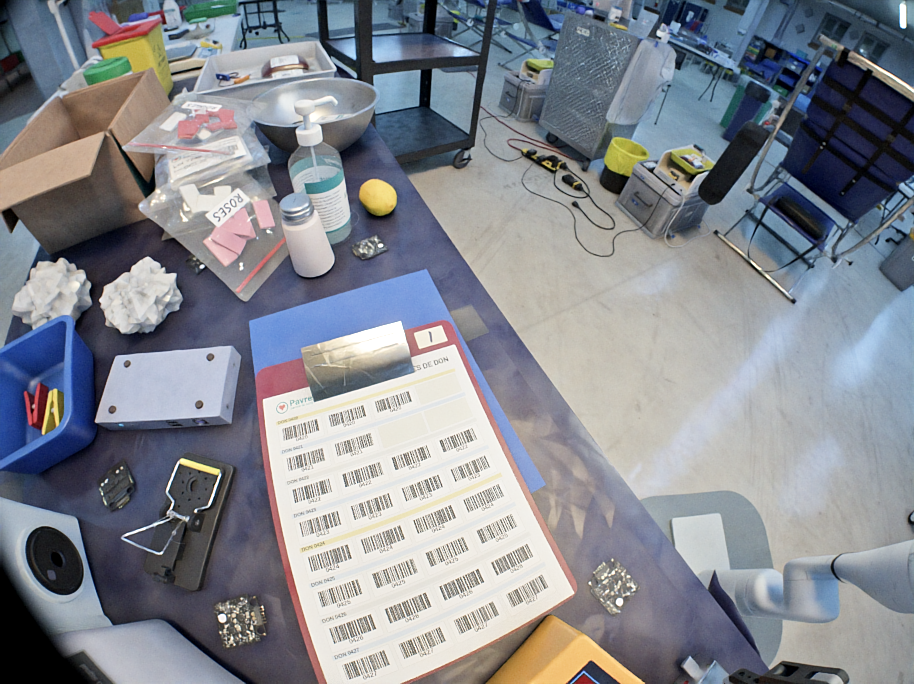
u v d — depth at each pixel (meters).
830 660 0.620
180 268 0.371
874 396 1.463
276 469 0.256
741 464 1.101
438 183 1.850
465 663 0.197
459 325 0.415
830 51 8.683
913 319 2.181
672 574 0.268
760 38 9.502
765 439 1.187
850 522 0.969
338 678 0.163
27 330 0.241
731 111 4.045
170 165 0.355
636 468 1.041
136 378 0.249
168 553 0.176
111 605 0.137
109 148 0.311
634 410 1.185
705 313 1.601
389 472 0.281
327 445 0.282
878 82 0.876
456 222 1.661
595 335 1.378
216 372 0.282
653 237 1.905
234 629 0.167
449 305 0.432
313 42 0.932
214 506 0.221
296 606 0.191
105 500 0.186
